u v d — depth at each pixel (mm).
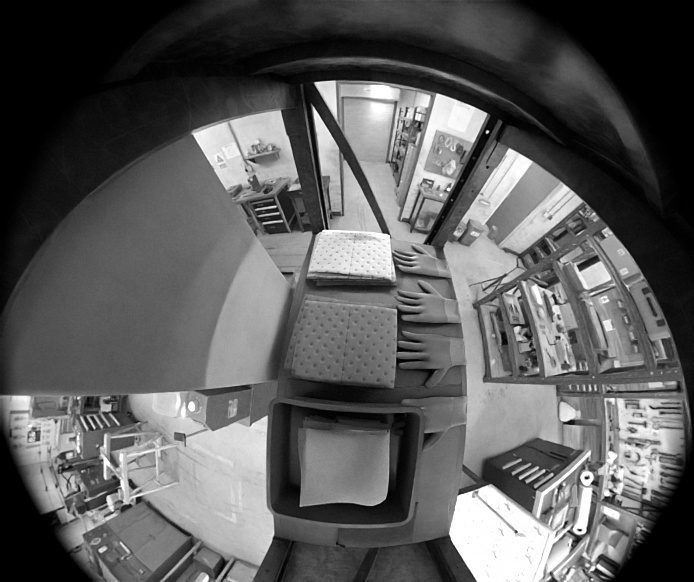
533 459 830
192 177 83
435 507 213
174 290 102
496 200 1646
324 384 331
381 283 422
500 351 1520
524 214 1737
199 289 136
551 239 1658
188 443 1153
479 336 1845
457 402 302
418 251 468
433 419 286
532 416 1373
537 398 1469
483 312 1807
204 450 1164
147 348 74
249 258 227
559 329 907
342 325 341
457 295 2065
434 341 350
